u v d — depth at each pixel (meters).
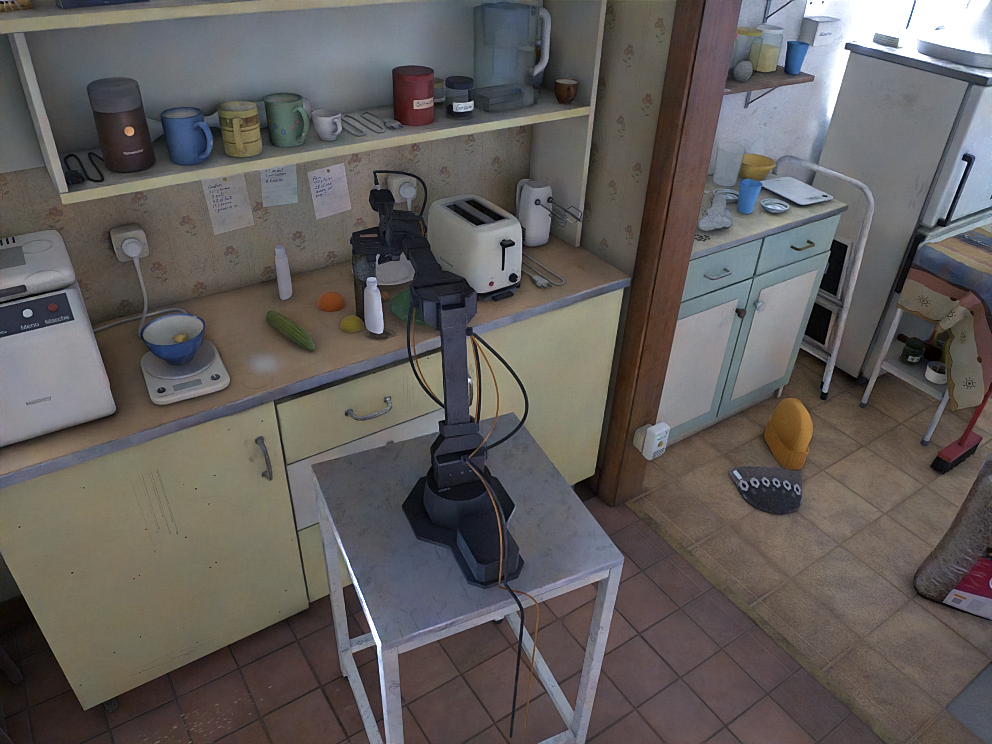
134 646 1.709
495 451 1.588
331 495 1.460
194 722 1.830
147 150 1.436
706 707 1.925
